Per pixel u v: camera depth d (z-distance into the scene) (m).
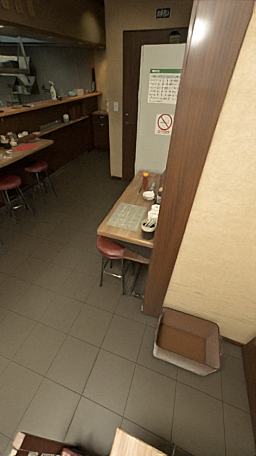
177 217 0.954
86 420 1.192
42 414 1.214
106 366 1.400
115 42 2.495
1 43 4.743
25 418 1.202
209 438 1.145
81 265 2.118
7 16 1.983
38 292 1.858
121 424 1.180
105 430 1.162
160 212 0.970
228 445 1.127
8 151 2.364
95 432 1.156
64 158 3.979
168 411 1.224
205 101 0.635
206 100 0.632
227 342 1.526
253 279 1.048
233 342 1.495
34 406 1.241
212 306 1.319
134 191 1.646
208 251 1.034
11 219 2.746
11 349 1.483
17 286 1.907
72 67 4.512
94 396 1.275
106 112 4.565
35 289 1.883
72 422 1.187
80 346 1.499
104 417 1.202
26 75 4.679
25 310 1.719
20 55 4.753
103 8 3.470
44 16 2.378
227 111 0.641
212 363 1.301
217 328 1.373
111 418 1.199
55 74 4.730
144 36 2.367
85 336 1.556
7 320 1.651
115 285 1.926
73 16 2.826
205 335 1.518
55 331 1.584
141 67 1.474
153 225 1.193
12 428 1.173
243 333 1.391
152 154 1.852
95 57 4.195
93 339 1.539
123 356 1.449
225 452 1.108
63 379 1.342
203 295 1.279
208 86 0.610
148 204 1.492
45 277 1.992
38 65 4.743
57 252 2.263
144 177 1.598
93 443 1.125
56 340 1.531
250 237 0.897
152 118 1.658
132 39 2.419
